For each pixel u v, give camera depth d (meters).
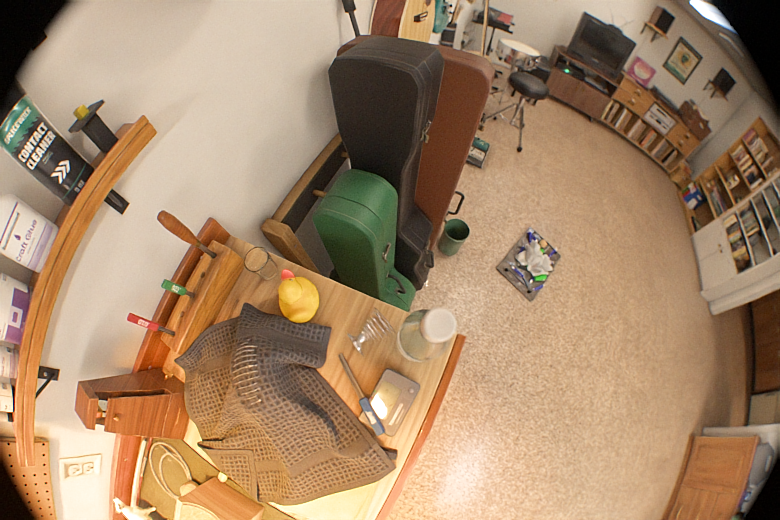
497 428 1.094
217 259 0.390
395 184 0.565
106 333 0.244
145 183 0.254
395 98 0.351
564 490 0.928
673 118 1.378
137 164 0.226
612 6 0.893
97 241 0.201
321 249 1.034
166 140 0.256
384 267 0.738
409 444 0.354
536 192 1.616
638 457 0.931
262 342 0.324
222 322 0.406
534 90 1.284
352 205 0.472
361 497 0.312
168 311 0.368
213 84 0.278
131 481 0.260
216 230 0.433
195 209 0.377
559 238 1.485
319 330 0.403
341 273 0.804
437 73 0.349
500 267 1.382
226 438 0.325
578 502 0.882
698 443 0.742
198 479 0.300
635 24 0.889
